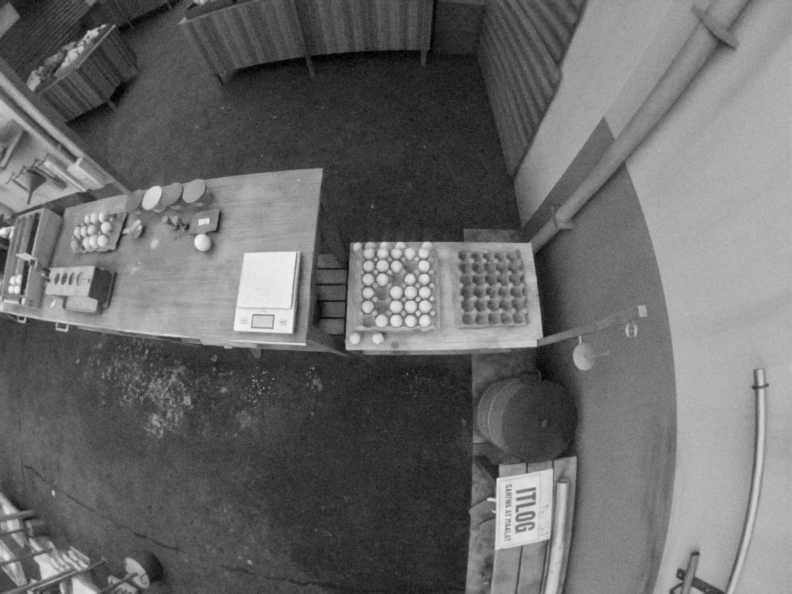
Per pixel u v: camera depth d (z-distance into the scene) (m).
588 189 0.884
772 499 0.183
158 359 1.493
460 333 1.088
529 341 1.068
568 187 1.117
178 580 1.050
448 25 1.901
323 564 1.147
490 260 1.155
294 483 1.292
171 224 0.784
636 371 0.712
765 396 0.263
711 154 0.419
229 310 0.727
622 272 0.805
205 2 1.413
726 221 0.406
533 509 0.861
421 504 1.250
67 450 1.274
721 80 0.329
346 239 1.678
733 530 0.240
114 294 0.752
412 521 1.222
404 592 1.085
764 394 0.265
